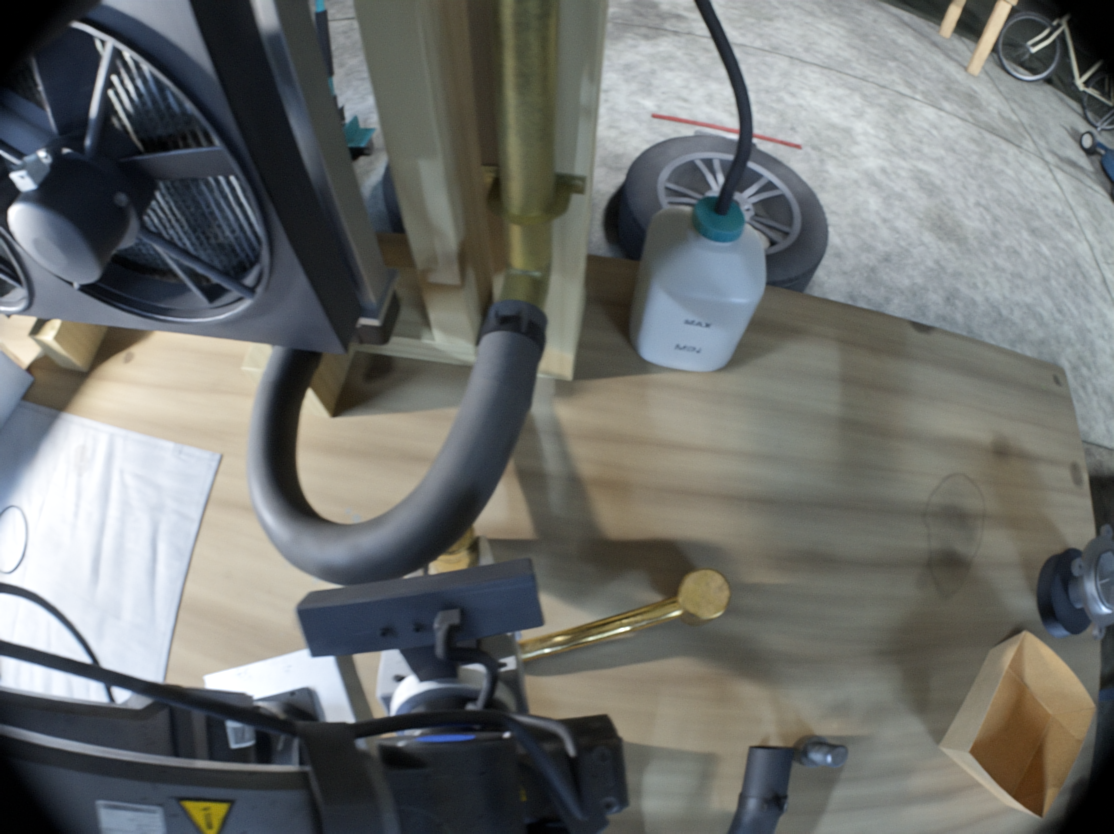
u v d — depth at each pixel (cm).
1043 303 171.5
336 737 16.9
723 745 42.8
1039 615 46.3
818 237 147.6
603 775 22.2
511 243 35.8
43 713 16.9
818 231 148.7
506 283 38.0
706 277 46.5
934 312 164.3
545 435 55.0
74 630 23.0
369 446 54.1
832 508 52.2
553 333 50.2
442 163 34.3
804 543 50.7
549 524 51.3
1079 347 163.3
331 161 29.2
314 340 37.7
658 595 48.7
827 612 47.8
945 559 49.7
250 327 37.3
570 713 44.2
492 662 24.5
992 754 39.9
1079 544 49.7
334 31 237.5
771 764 38.4
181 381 56.7
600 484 53.0
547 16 21.2
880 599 48.2
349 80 212.4
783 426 55.9
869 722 43.0
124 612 44.9
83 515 49.0
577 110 29.1
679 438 55.1
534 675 45.5
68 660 13.4
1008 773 38.5
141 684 14.6
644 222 147.7
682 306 48.5
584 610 48.1
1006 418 57.1
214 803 12.4
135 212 25.6
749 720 43.7
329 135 28.1
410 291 57.3
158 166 24.7
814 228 149.3
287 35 20.8
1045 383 59.8
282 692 42.4
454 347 55.0
